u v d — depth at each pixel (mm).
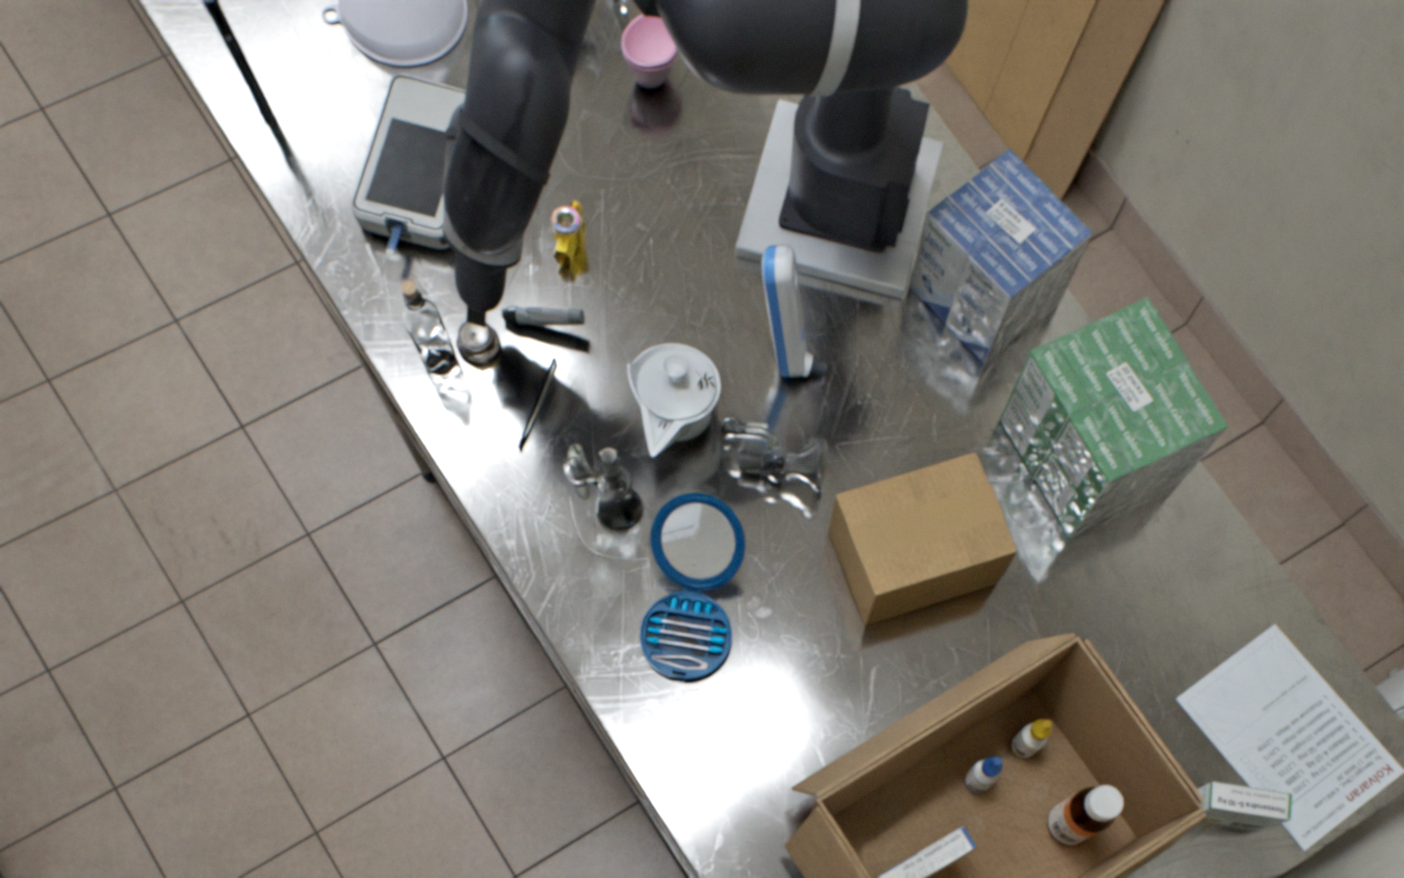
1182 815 834
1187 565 987
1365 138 1597
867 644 960
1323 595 1972
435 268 1020
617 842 1830
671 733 936
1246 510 2000
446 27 1053
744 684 948
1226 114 1772
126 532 1909
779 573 970
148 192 2044
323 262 1016
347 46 1063
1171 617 976
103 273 2007
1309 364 1884
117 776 1821
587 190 1043
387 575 1912
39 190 2035
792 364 978
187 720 1845
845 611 965
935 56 781
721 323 1020
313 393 1977
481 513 971
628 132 1057
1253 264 1876
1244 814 892
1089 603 976
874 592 896
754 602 964
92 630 1871
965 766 936
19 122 2060
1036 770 938
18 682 1847
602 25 1080
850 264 1021
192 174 2056
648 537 973
